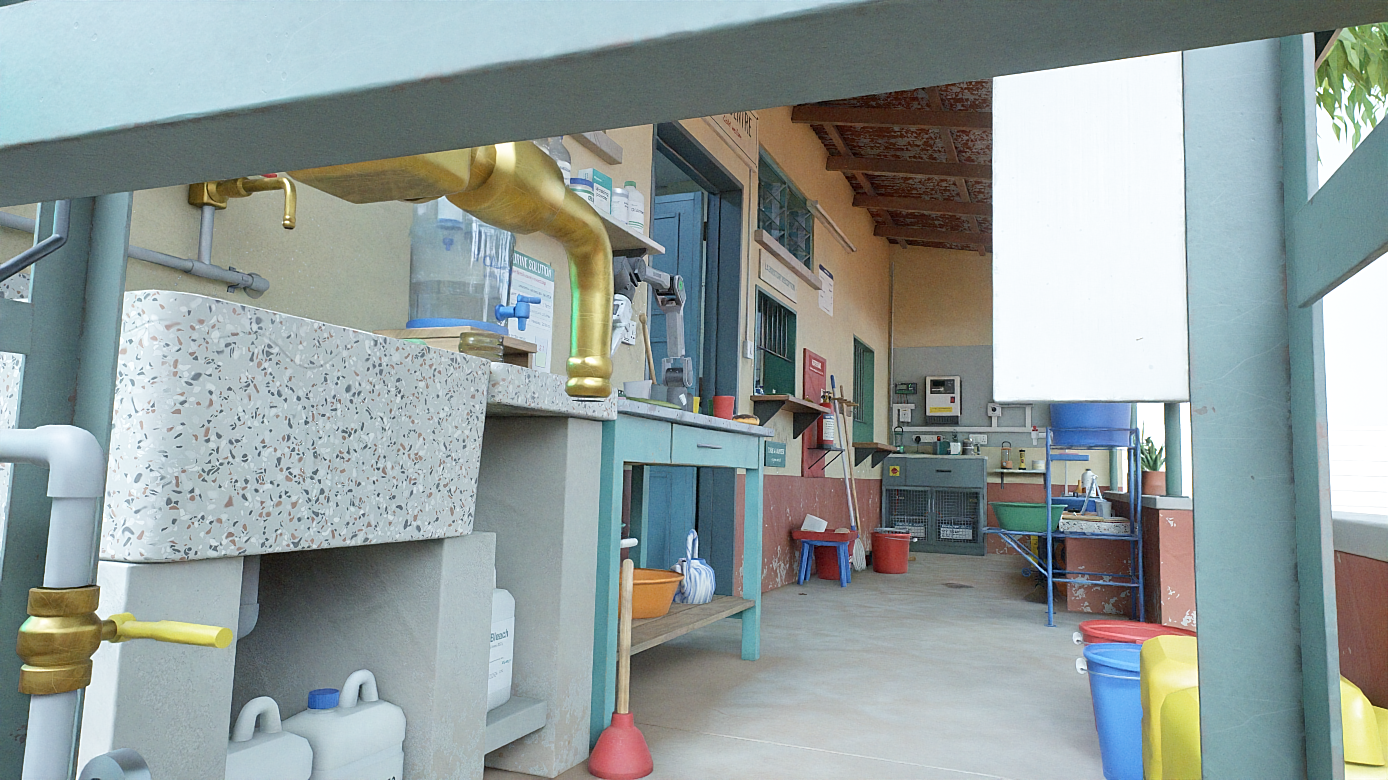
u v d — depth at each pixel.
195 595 1.048
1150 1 0.161
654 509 4.418
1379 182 0.318
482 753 1.564
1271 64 0.481
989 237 7.362
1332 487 13.471
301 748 1.245
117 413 0.998
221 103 0.227
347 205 1.965
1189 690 0.999
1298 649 0.450
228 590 1.089
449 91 0.207
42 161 0.267
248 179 1.586
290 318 1.130
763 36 0.177
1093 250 0.505
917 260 8.366
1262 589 0.458
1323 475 0.416
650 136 3.452
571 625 1.854
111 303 0.810
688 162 4.093
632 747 1.812
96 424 0.801
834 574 5.410
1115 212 0.503
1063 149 0.517
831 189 6.286
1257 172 0.478
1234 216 0.480
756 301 4.650
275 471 1.116
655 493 4.424
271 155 0.255
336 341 1.202
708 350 4.431
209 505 1.031
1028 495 7.794
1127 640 2.141
